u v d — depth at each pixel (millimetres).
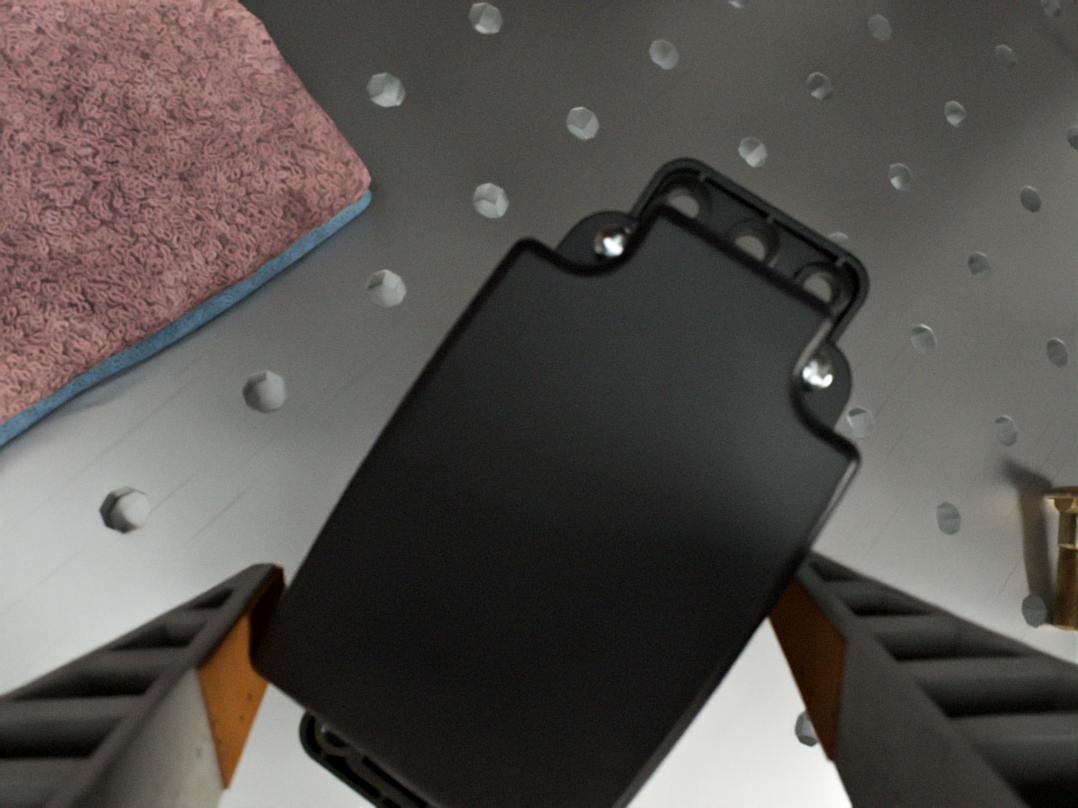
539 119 279
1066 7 382
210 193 210
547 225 272
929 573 291
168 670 94
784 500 98
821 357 122
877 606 108
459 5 279
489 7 284
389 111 262
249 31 219
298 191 216
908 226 323
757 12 321
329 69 259
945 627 96
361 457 237
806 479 97
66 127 206
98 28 214
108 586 210
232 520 223
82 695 96
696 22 310
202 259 209
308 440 233
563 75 286
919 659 98
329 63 259
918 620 98
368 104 261
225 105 216
